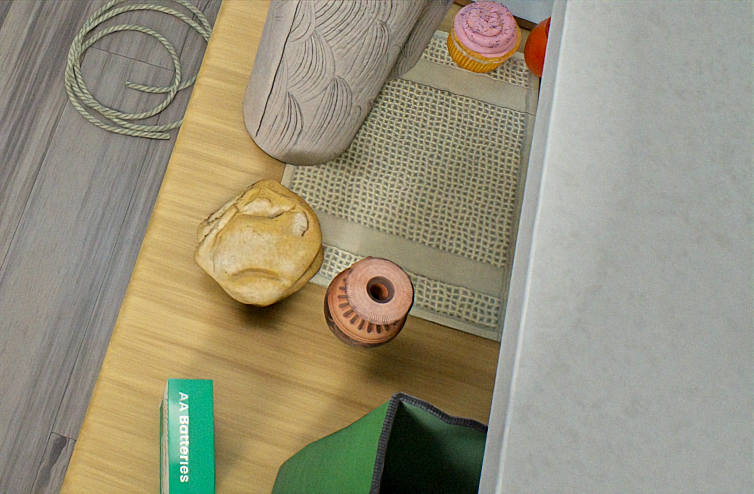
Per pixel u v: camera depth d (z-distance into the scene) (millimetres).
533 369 336
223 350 839
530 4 989
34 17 2051
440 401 820
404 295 738
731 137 375
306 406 818
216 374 830
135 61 2004
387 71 779
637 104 381
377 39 709
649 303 346
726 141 374
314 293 861
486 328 845
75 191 1878
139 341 842
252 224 801
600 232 358
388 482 720
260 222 801
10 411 1697
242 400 820
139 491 789
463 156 916
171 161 921
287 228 794
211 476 688
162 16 2052
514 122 932
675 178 367
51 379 1721
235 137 928
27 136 1929
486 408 817
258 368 832
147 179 1889
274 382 827
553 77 391
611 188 366
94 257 1819
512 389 334
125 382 827
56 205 1865
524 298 348
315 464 630
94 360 1735
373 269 747
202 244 812
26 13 2055
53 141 1924
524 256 361
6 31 2036
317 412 816
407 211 891
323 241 879
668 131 376
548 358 338
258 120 885
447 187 902
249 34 978
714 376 335
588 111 380
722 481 320
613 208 362
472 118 934
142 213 1858
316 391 824
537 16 983
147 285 864
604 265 352
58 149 1917
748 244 356
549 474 321
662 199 364
